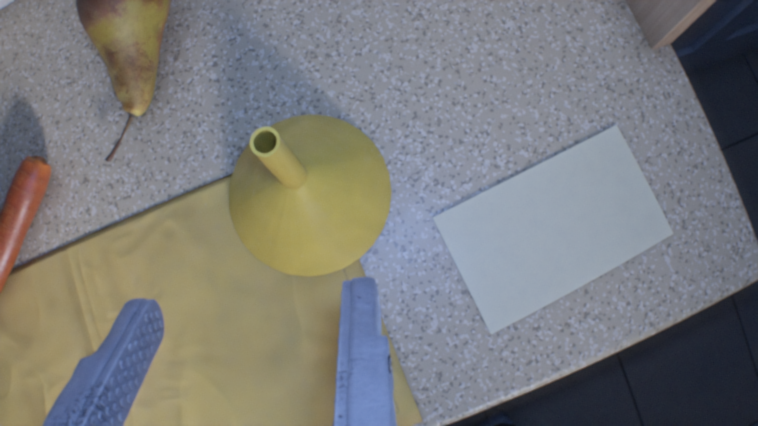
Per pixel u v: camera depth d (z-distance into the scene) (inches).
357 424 5.08
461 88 15.07
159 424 14.07
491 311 14.21
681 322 47.96
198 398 14.13
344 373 5.80
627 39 15.08
